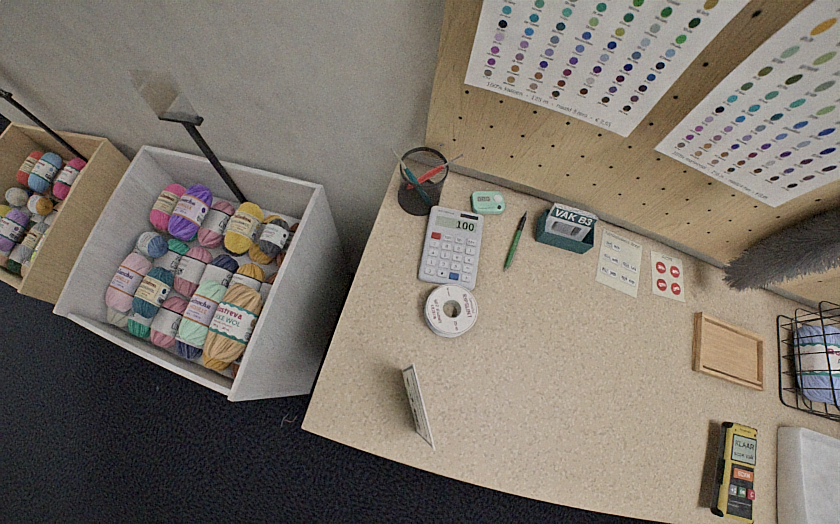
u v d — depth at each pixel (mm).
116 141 928
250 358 696
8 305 1476
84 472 1243
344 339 543
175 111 700
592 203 543
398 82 477
